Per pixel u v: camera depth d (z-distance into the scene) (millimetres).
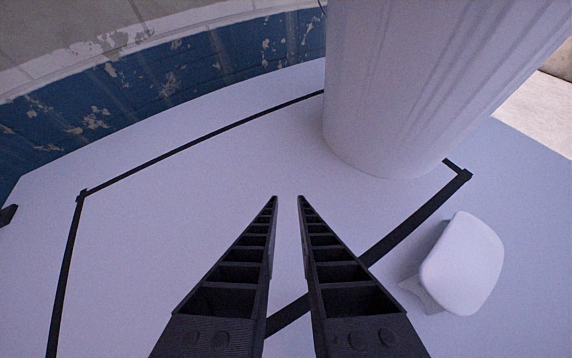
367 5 134
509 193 242
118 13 406
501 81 126
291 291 201
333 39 196
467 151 304
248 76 747
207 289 53
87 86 478
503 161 281
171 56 550
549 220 207
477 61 117
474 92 138
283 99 463
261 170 320
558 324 138
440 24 110
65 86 447
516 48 103
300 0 610
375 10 131
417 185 271
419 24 117
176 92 643
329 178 296
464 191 255
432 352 148
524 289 165
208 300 55
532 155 282
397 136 208
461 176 272
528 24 89
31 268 233
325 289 52
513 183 252
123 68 500
